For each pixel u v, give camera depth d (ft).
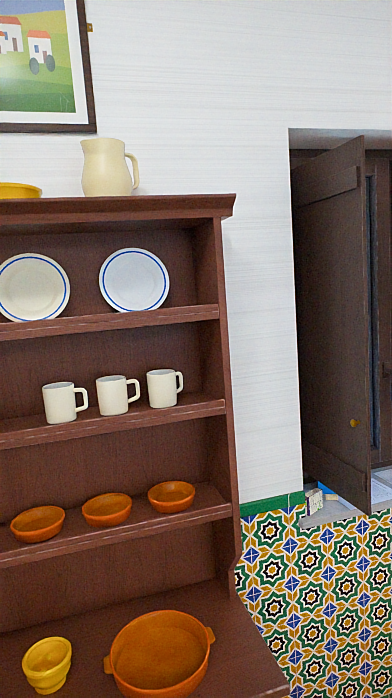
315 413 5.391
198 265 4.306
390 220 5.956
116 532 3.860
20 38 3.876
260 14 4.451
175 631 4.173
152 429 4.538
